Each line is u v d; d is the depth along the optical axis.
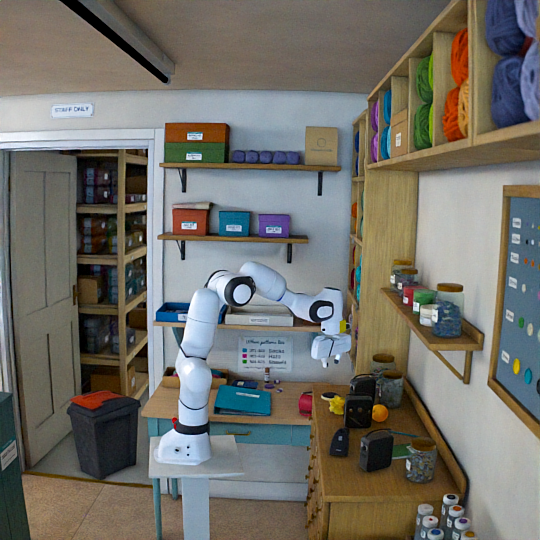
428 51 1.459
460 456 1.703
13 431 2.222
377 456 1.744
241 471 2.009
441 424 1.956
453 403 1.830
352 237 2.940
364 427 2.087
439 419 1.988
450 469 1.719
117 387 4.453
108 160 5.038
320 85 2.820
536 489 1.128
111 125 3.065
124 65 2.363
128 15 1.621
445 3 1.417
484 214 1.603
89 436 3.367
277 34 1.858
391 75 1.825
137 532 2.874
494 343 1.423
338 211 3.087
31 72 2.419
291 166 2.848
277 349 3.188
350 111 3.019
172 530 2.922
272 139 3.051
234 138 3.056
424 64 1.444
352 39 1.882
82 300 4.369
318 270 3.130
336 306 2.322
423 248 2.372
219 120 3.046
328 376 3.201
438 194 2.137
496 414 1.427
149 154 3.080
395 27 1.697
